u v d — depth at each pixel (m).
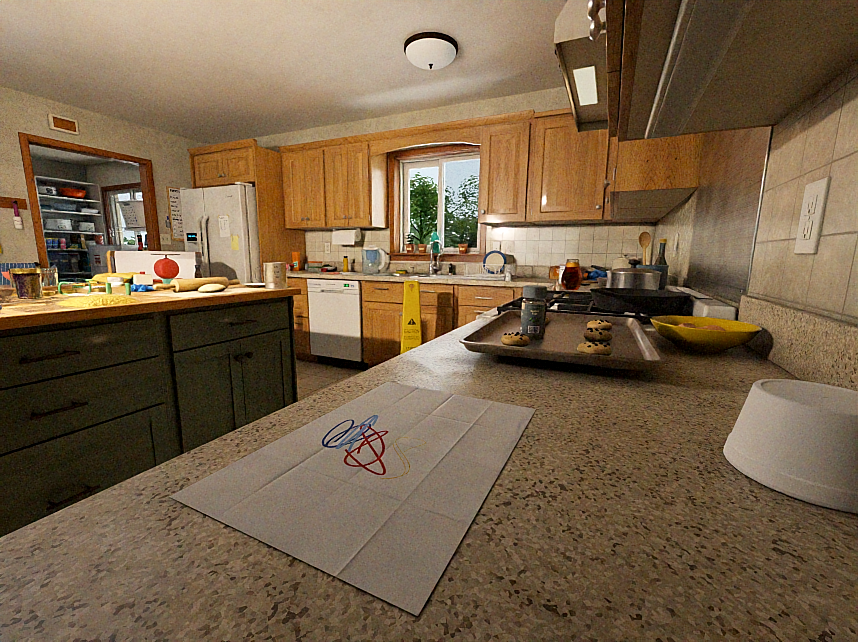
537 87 3.061
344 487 0.296
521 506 0.277
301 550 0.233
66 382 1.223
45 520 0.257
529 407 0.460
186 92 3.233
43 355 1.167
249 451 0.350
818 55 0.521
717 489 0.300
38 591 0.203
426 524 0.256
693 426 0.413
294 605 0.197
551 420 0.424
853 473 0.273
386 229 3.905
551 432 0.395
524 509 0.274
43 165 5.611
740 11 0.396
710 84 0.611
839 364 0.484
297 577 0.214
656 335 0.900
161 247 4.371
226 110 3.628
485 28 2.278
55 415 1.205
